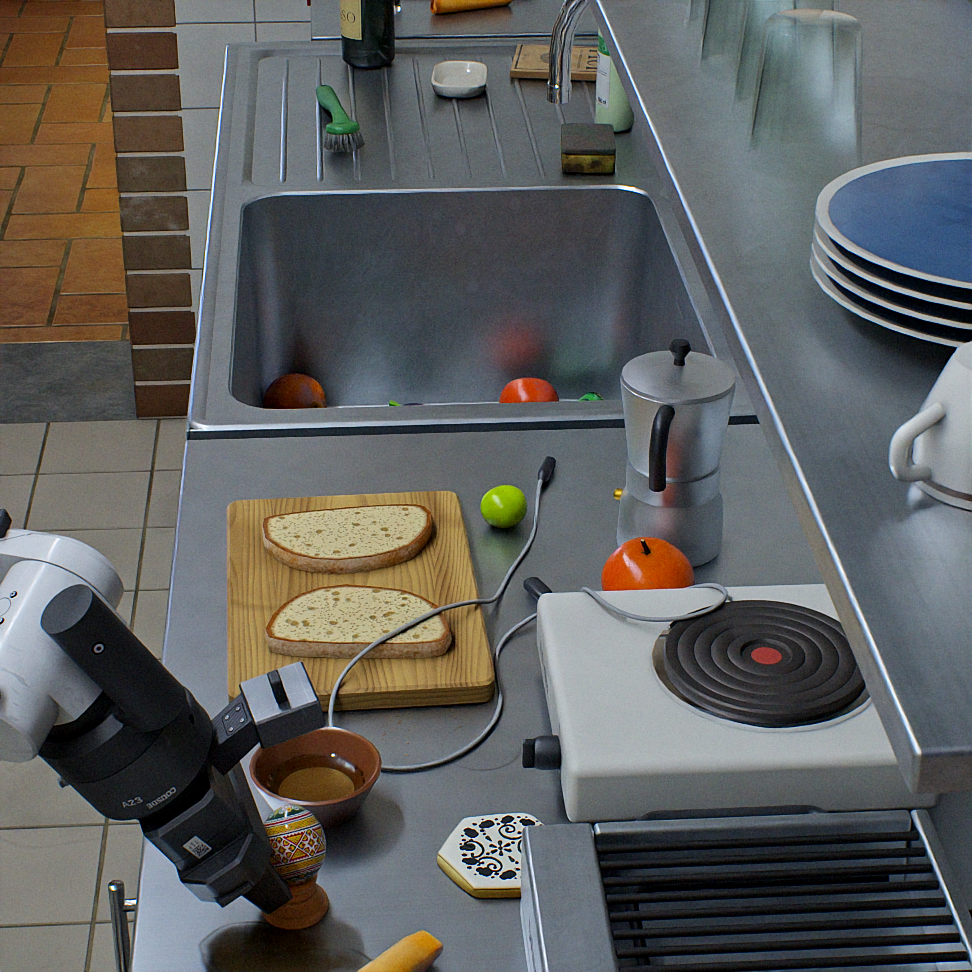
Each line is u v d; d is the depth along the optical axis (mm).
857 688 1502
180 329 3898
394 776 1528
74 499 3713
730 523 1849
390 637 1626
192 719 1276
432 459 1948
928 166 1128
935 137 1299
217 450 1960
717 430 1730
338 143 2644
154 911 1397
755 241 1152
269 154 2663
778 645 1552
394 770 1531
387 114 2789
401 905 1404
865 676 813
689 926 1343
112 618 1186
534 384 2573
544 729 1579
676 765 1441
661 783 1444
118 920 1560
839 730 1475
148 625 3362
